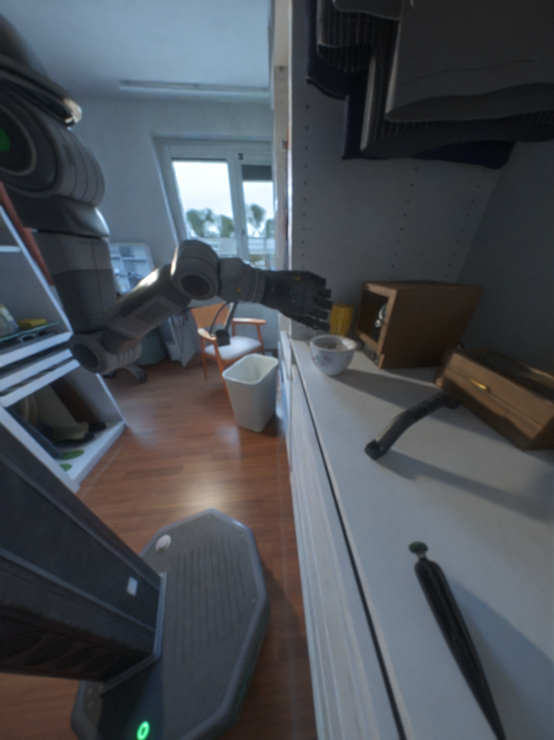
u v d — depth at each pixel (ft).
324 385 1.458
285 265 3.320
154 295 0.982
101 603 1.275
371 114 1.016
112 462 4.263
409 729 0.400
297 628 2.326
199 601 1.991
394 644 0.479
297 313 1.139
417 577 0.553
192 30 3.827
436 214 1.803
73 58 4.332
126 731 1.447
